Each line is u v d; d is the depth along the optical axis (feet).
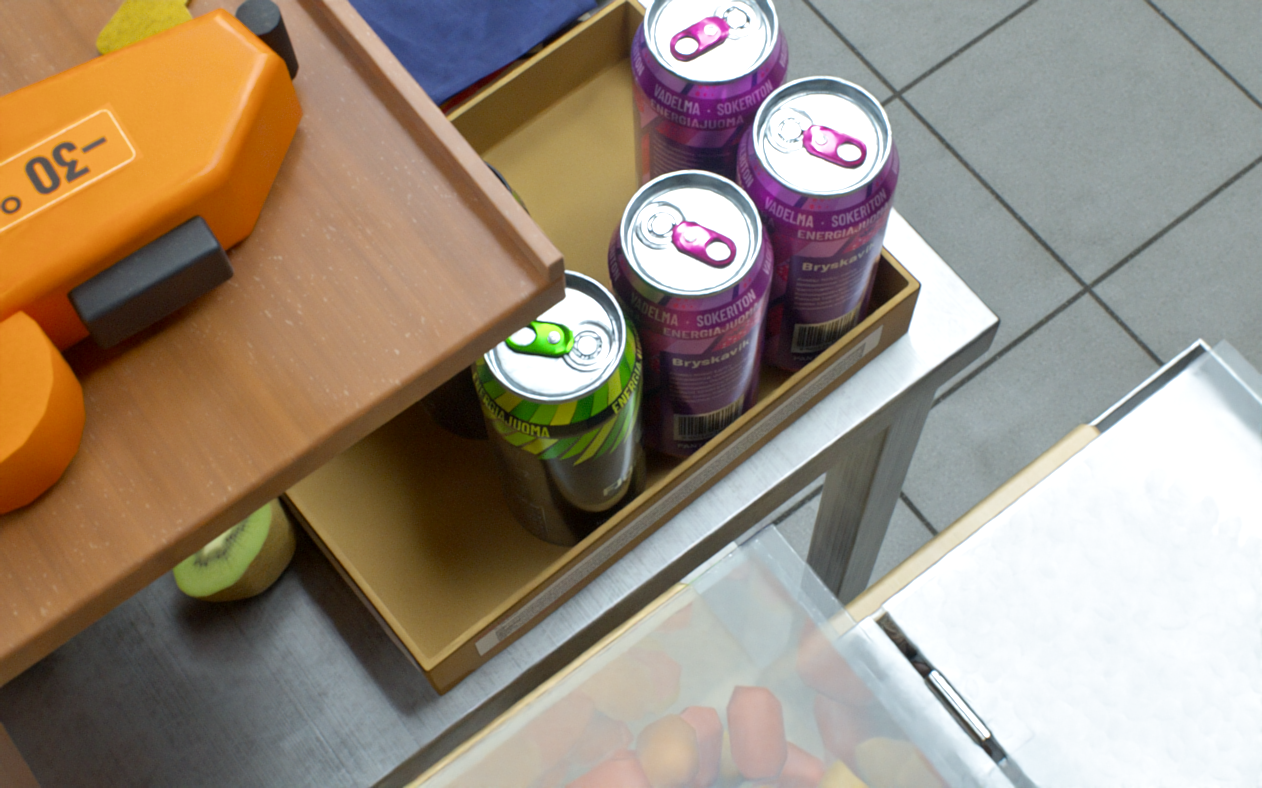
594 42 2.835
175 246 1.461
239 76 1.489
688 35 2.310
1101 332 5.800
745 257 2.181
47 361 1.406
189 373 1.515
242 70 1.492
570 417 2.121
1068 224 5.965
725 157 2.407
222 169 1.461
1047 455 2.481
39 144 1.464
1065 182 6.031
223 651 2.547
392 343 1.524
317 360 1.519
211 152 1.461
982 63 6.231
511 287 1.544
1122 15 6.304
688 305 2.163
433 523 2.606
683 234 2.189
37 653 1.451
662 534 2.609
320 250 1.562
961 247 5.936
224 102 1.479
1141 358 5.761
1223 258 5.904
